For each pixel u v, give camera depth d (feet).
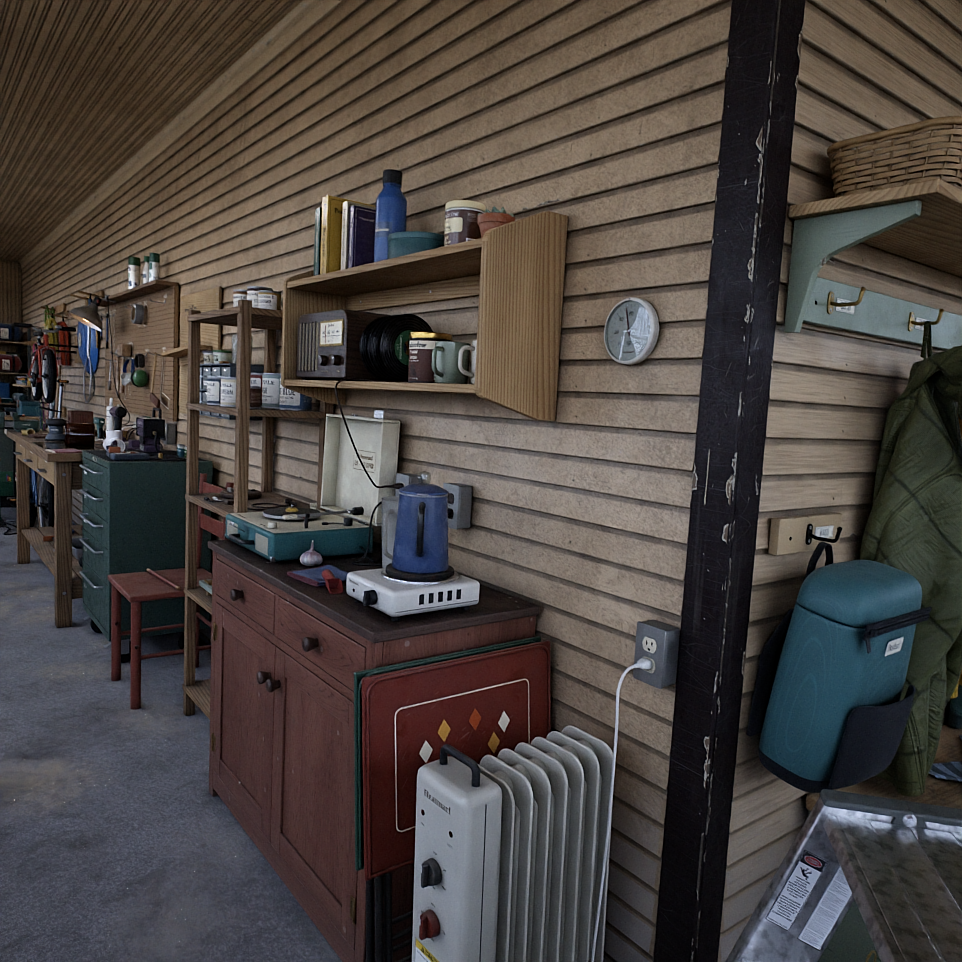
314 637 5.672
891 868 2.862
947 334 5.759
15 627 12.560
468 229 5.802
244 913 6.011
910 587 4.492
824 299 4.654
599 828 4.863
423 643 5.173
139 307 14.348
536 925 4.528
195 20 9.323
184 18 9.290
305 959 5.558
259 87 10.083
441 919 4.189
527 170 5.806
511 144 5.951
